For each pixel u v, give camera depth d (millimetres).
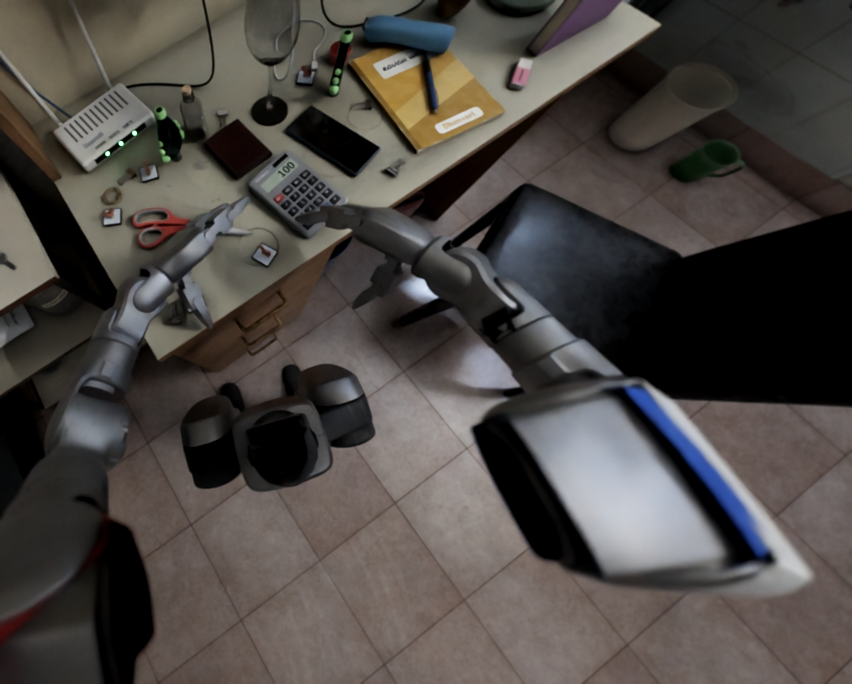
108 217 593
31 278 585
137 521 1142
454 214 1348
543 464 135
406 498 1090
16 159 740
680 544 120
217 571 1081
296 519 1102
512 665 954
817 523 980
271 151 613
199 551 1101
